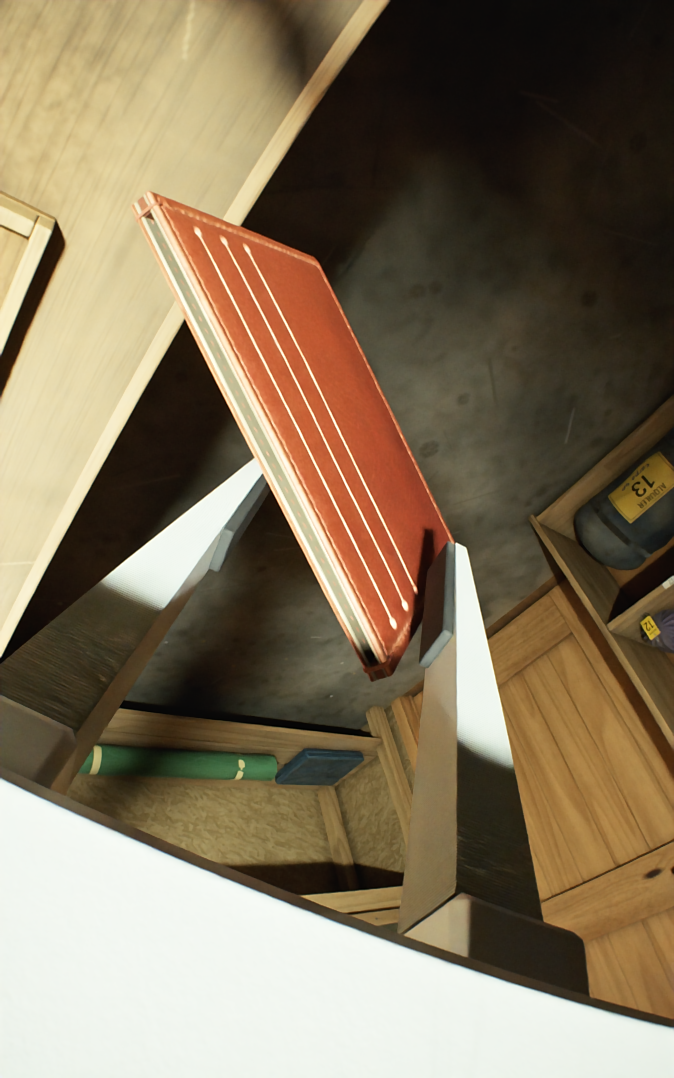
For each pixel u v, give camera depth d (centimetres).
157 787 228.1
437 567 12.8
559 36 89.9
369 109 93.8
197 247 10.9
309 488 11.1
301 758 231.2
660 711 140.0
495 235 115.6
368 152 99.1
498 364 139.6
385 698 254.6
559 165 107.4
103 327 23.8
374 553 12.6
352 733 273.0
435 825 7.6
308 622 199.3
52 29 16.0
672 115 103.3
